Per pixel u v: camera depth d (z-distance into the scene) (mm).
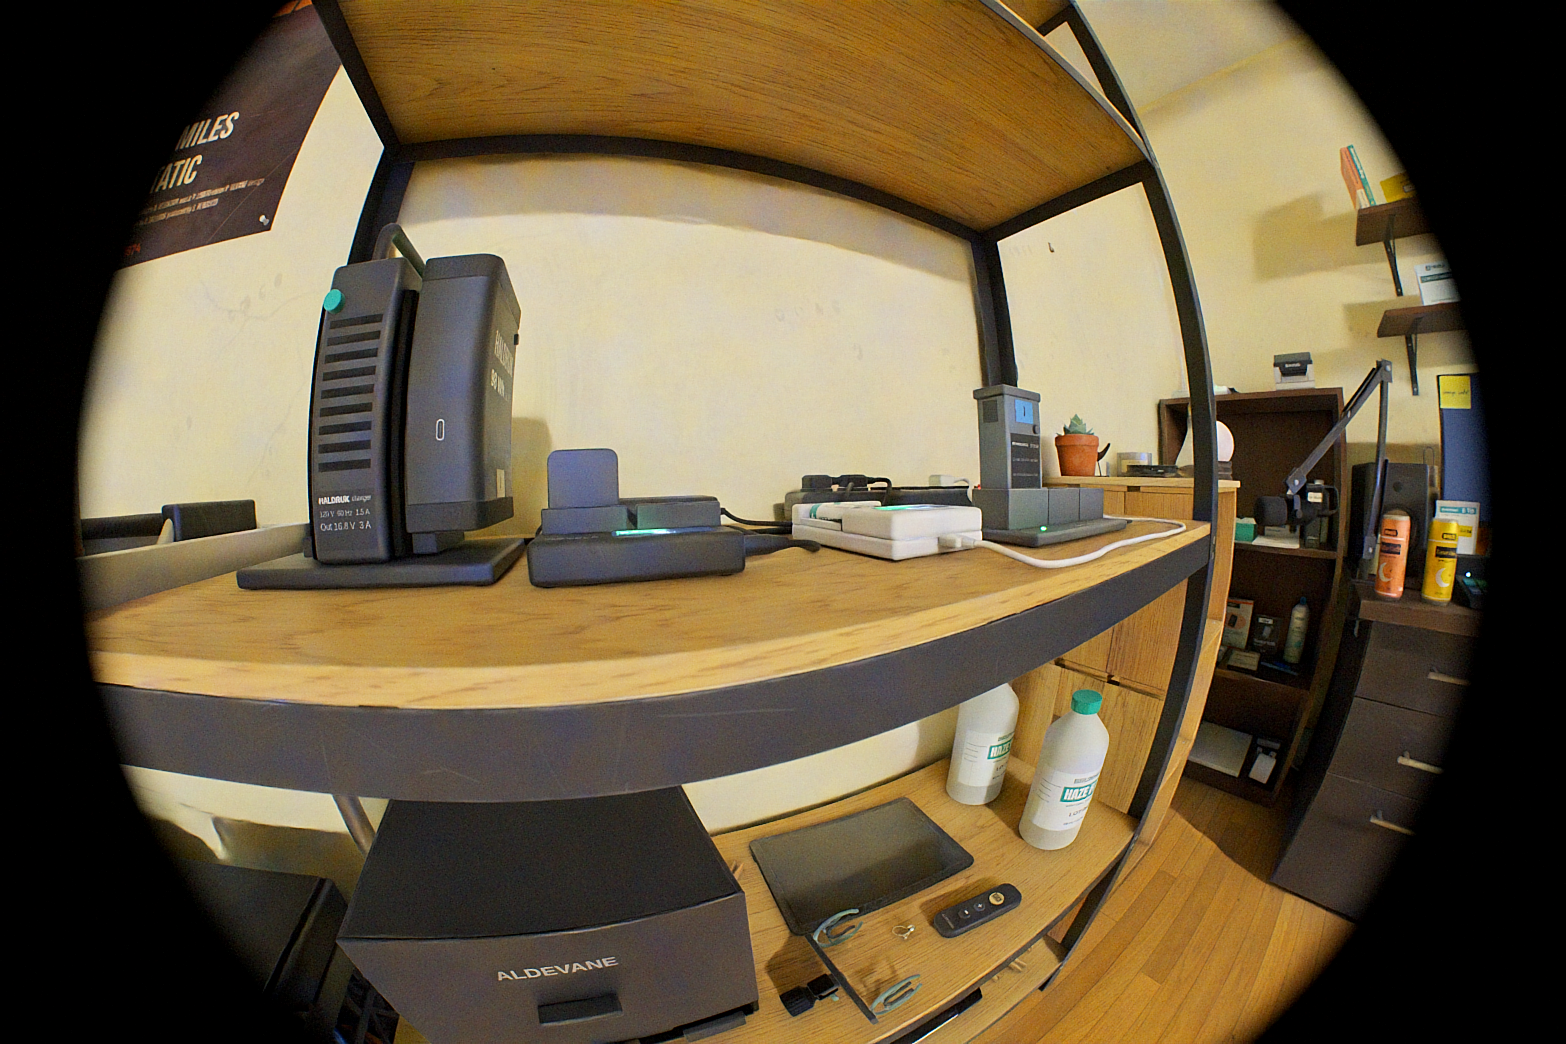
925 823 495
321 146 232
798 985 247
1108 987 349
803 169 496
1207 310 978
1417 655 216
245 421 249
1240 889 397
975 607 161
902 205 565
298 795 268
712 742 121
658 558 199
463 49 191
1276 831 477
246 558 176
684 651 118
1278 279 692
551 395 424
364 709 77
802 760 573
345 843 292
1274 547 685
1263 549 717
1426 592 214
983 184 493
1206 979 260
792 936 326
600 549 188
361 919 107
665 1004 183
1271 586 826
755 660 125
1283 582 785
